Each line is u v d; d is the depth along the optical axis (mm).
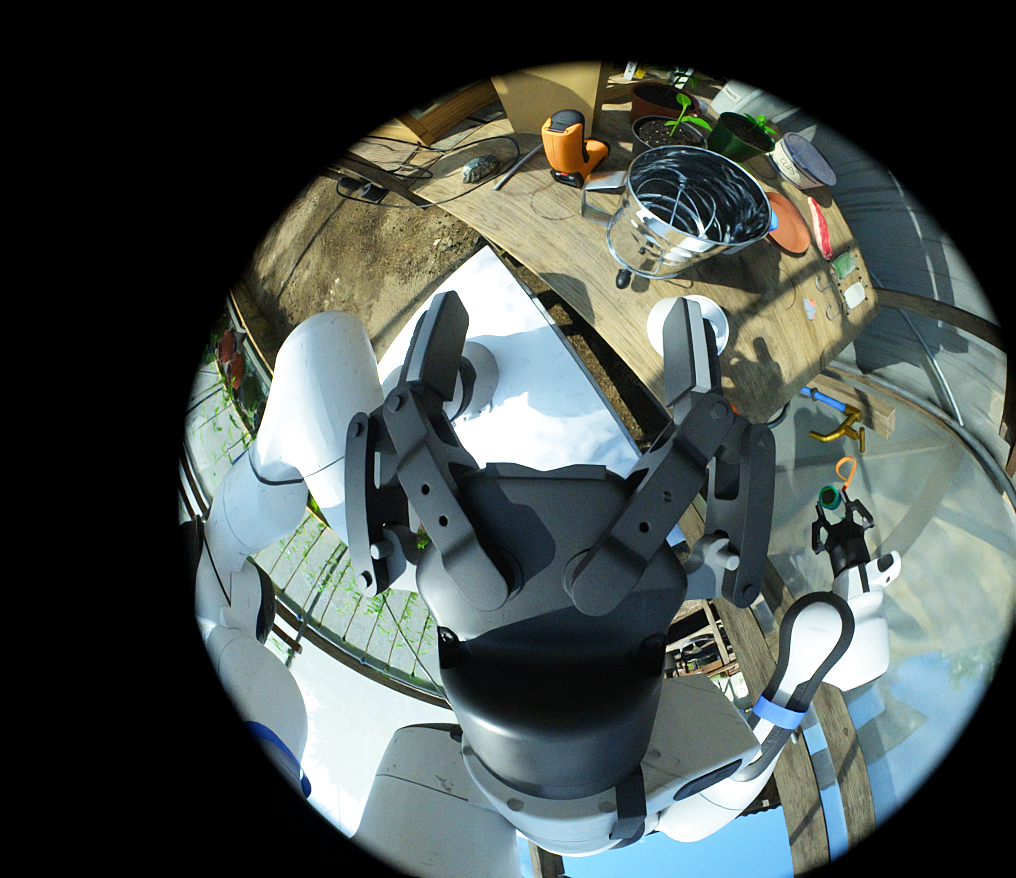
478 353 362
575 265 225
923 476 290
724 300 261
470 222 155
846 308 237
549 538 59
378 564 53
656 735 71
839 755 132
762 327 284
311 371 68
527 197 149
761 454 66
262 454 52
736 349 307
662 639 66
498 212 156
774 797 516
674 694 96
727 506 76
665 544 65
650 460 69
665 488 57
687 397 70
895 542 343
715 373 69
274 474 69
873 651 137
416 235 438
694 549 80
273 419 54
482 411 452
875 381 481
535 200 154
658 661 61
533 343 398
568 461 553
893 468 712
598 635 61
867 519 256
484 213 152
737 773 127
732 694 1719
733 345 303
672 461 57
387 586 57
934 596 444
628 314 273
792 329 281
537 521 59
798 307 256
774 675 186
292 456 79
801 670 164
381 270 478
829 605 181
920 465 305
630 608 62
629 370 996
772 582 539
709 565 72
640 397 1074
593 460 559
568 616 60
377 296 552
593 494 60
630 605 62
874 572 196
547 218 176
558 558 60
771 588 532
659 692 54
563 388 458
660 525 57
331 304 438
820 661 154
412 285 593
